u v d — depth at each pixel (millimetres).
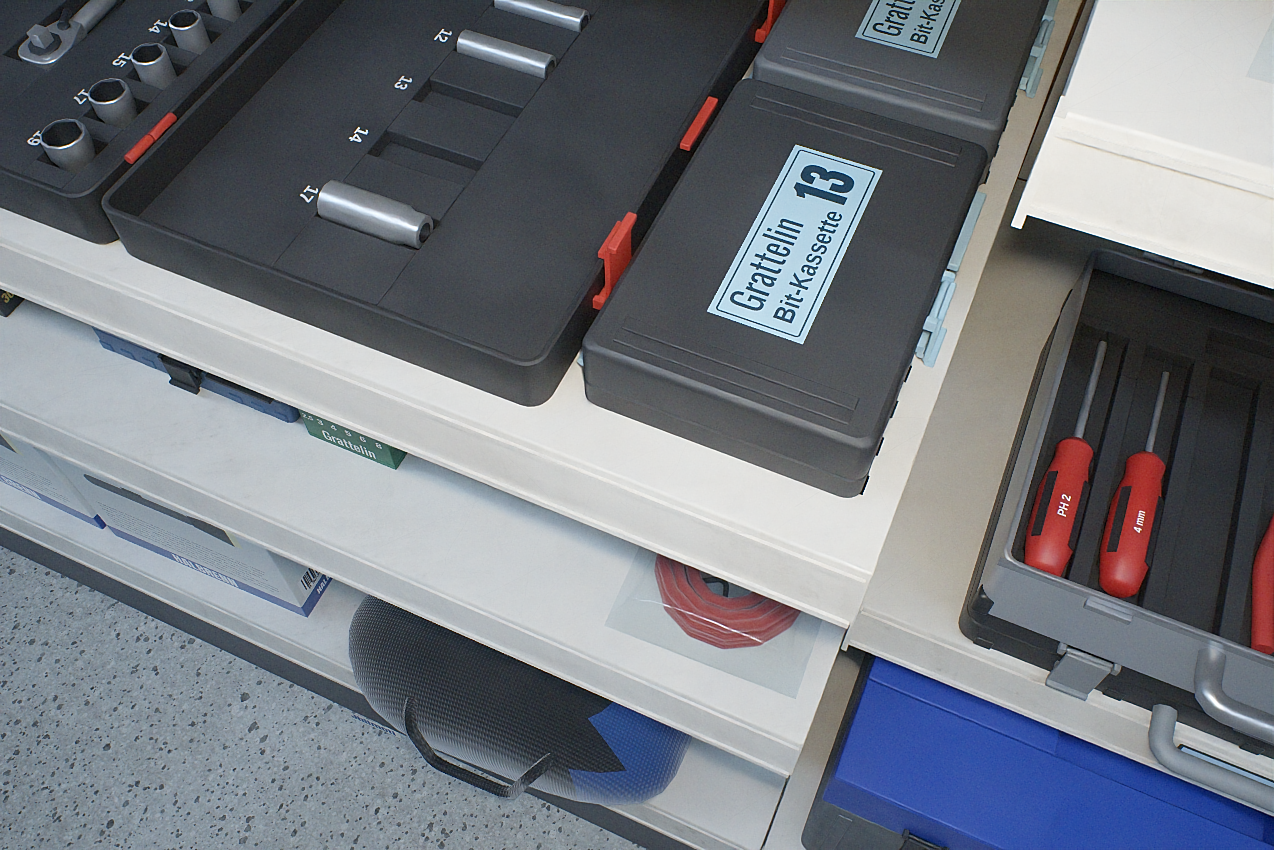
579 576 808
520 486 590
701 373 527
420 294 596
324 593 1214
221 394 892
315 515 836
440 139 662
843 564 527
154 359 894
